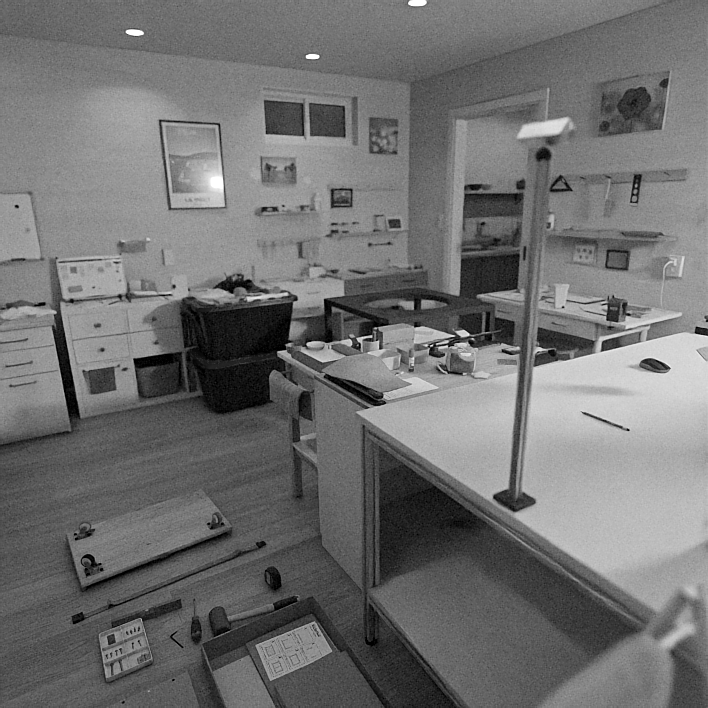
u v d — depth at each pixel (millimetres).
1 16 2861
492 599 1566
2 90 3223
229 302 3355
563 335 3735
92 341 3440
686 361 1881
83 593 1940
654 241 3078
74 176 3528
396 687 1546
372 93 4527
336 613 1826
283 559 2105
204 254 4106
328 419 1931
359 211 4740
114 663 1640
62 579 2015
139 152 3698
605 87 3159
